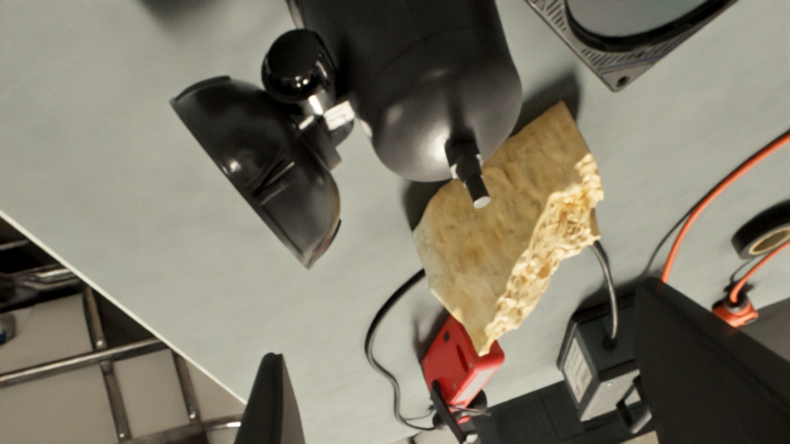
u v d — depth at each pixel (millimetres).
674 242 612
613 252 615
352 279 499
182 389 1396
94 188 327
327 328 562
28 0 233
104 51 261
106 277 396
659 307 96
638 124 435
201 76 288
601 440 2216
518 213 401
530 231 397
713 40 380
